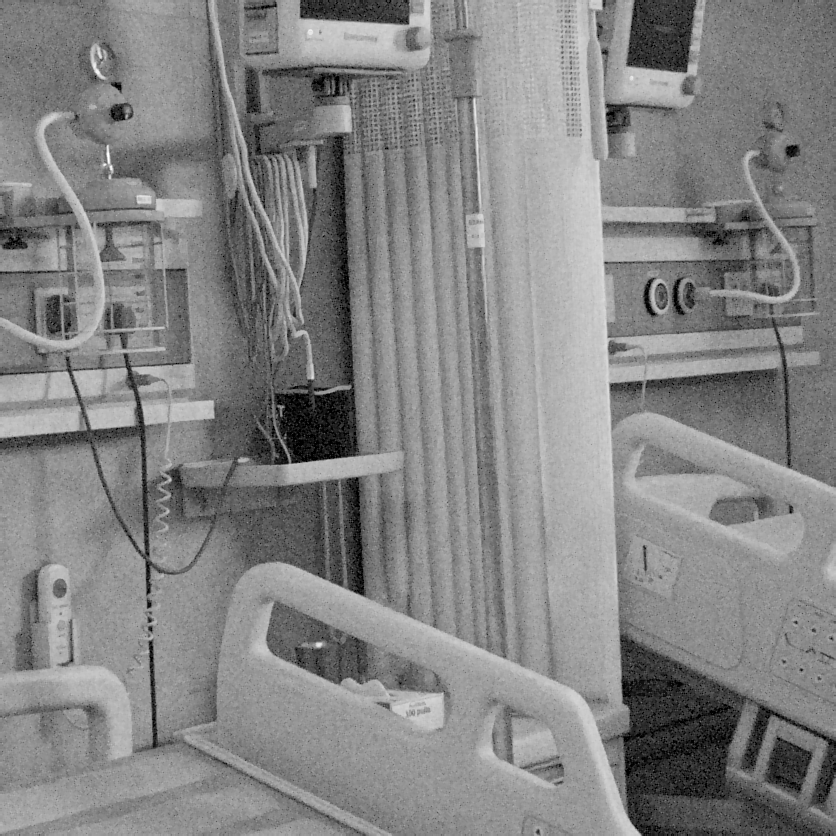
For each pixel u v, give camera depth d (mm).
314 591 3056
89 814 2822
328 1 3302
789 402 5080
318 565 3837
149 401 3470
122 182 3225
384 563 3871
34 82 3384
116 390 3395
